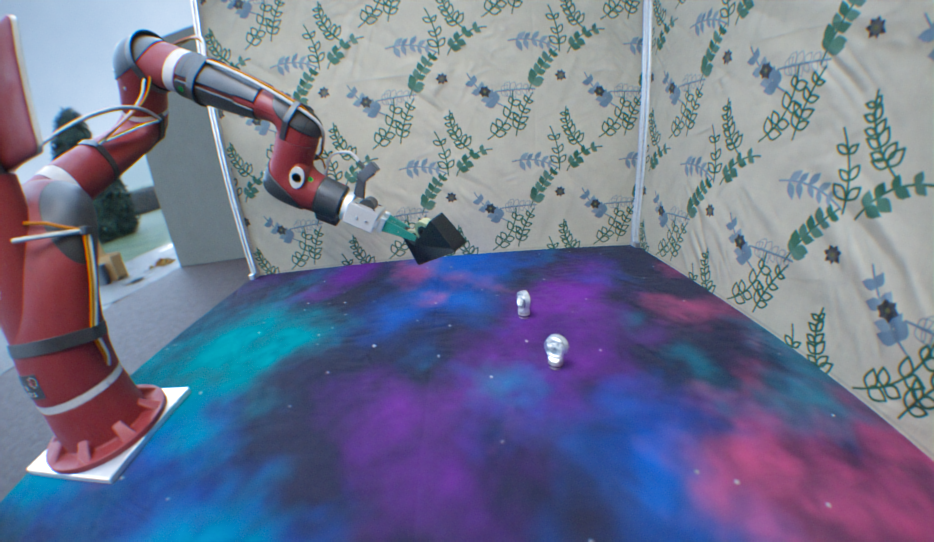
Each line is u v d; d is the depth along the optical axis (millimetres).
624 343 599
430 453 408
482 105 915
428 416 466
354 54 821
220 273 3976
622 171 1026
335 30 785
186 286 3644
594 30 831
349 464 395
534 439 419
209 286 3548
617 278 872
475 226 1079
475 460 395
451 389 515
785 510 292
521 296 678
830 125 405
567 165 1010
